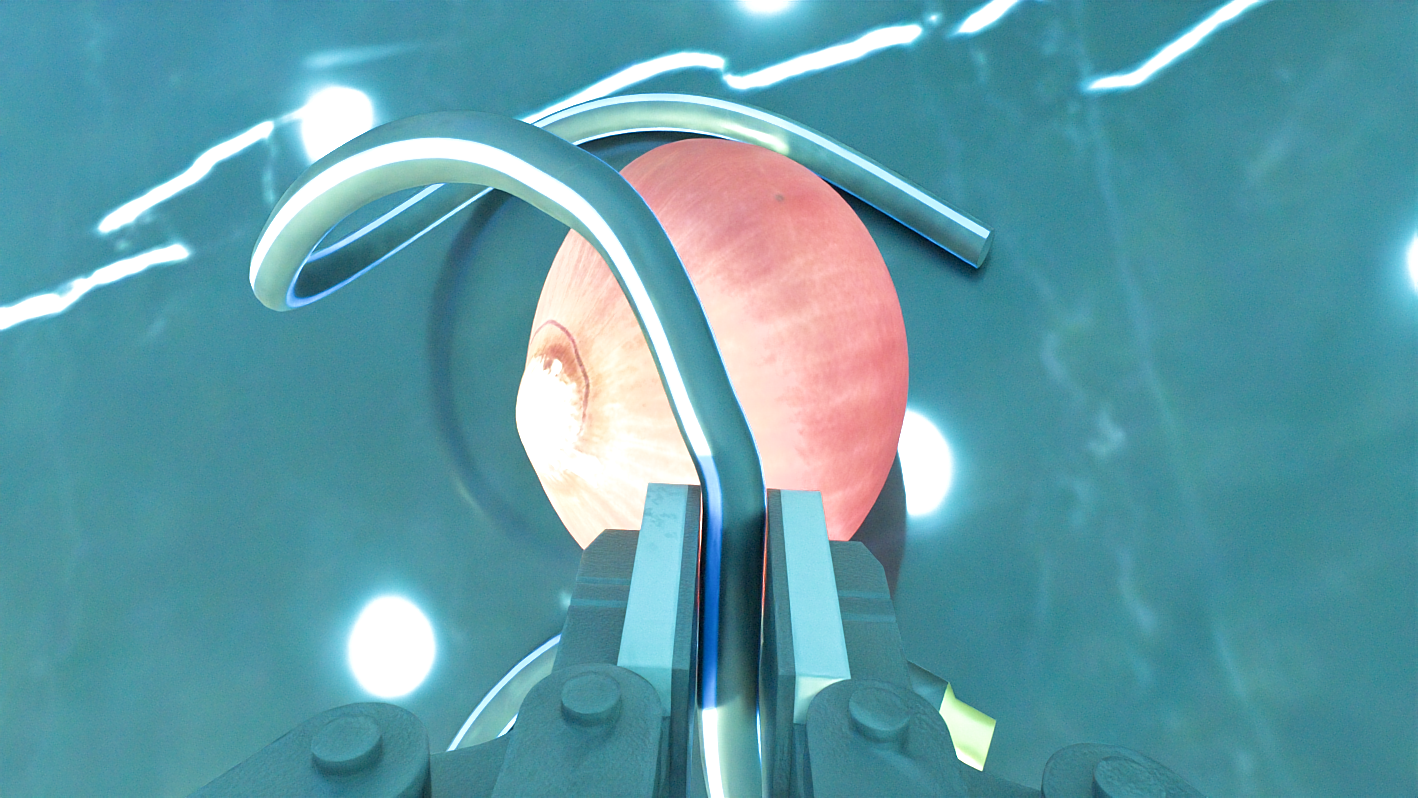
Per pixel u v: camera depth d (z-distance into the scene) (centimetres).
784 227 16.4
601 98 25.6
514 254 25.5
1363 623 19.3
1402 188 21.8
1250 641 19.6
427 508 23.7
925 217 22.9
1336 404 20.6
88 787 23.0
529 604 22.5
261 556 24.1
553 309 16.6
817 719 8.4
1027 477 21.3
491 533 23.2
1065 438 21.4
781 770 9.3
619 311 15.8
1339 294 21.3
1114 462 21.1
